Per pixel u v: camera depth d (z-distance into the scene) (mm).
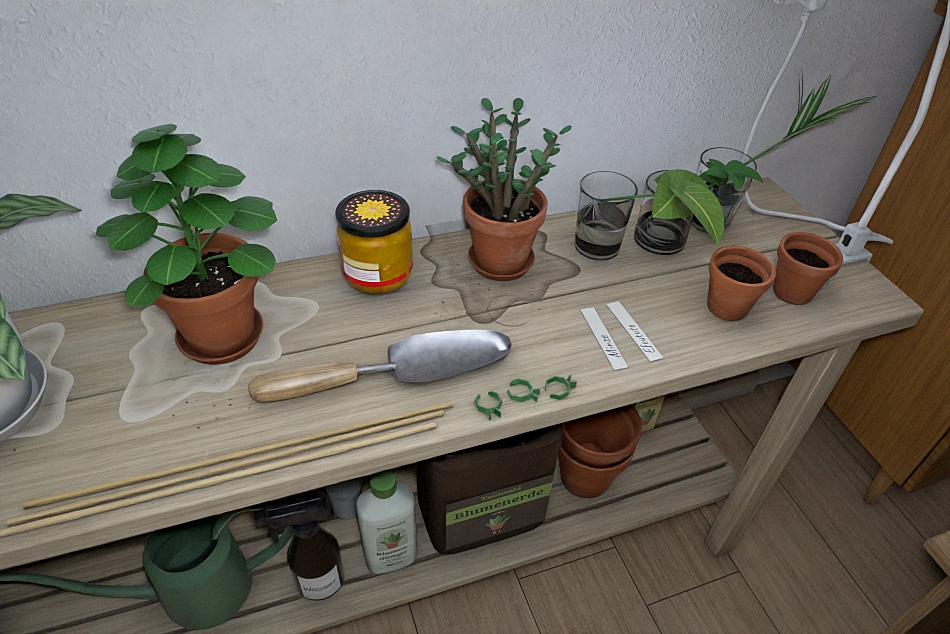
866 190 1163
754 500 1110
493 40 779
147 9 636
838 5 911
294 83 734
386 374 729
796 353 801
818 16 912
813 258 835
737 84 944
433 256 878
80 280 801
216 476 622
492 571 1040
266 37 692
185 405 686
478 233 803
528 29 784
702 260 897
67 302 786
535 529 1093
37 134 676
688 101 935
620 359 758
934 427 1128
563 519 1109
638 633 1132
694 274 875
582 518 1111
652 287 852
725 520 1179
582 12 793
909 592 1201
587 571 1209
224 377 715
